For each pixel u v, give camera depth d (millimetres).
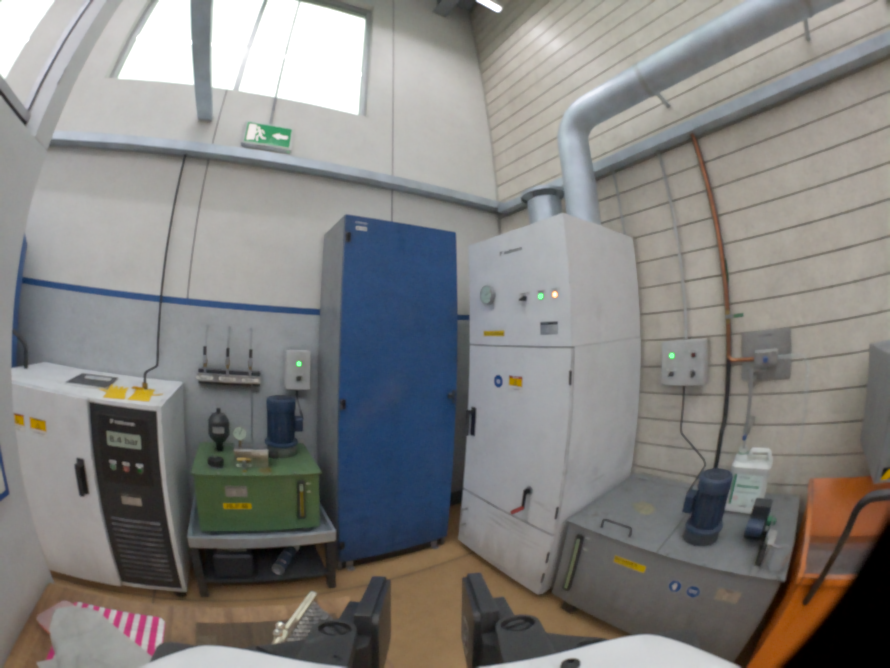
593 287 1312
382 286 1704
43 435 784
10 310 300
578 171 1569
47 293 1326
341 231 1730
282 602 1006
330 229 1952
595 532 871
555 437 1166
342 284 1627
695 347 1104
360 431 1519
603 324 1309
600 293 1331
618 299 1399
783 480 518
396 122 2478
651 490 1037
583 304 1260
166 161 1754
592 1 1724
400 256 1775
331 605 375
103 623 176
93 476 846
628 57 1542
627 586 641
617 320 1370
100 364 1410
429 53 2802
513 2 2546
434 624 899
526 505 1199
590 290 1298
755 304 892
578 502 1099
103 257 1518
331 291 1794
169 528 937
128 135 1581
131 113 1684
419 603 1055
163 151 1715
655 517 819
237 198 1907
